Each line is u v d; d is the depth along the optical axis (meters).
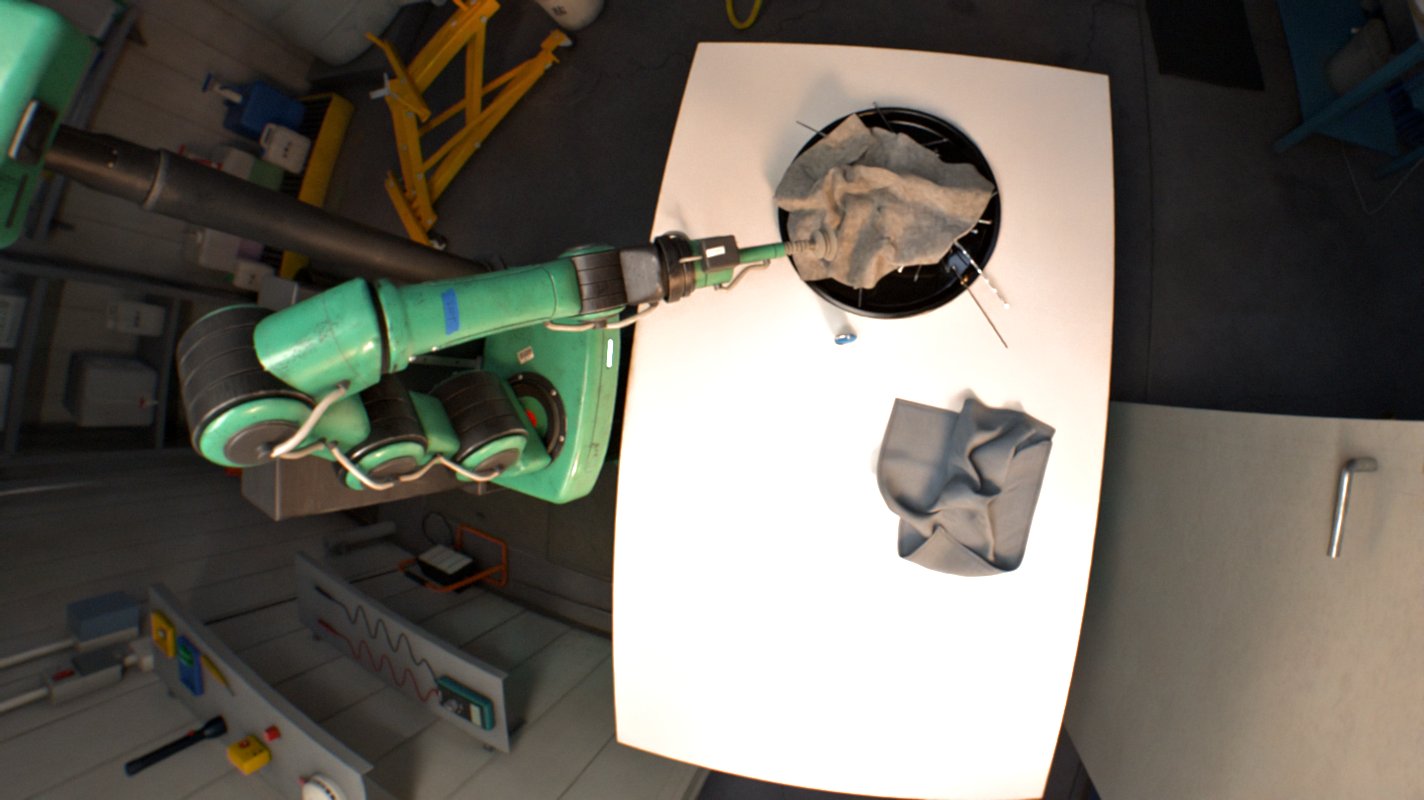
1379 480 0.477
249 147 1.461
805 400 0.725
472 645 1.012
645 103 1.701
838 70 0.825
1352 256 1.565
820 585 0.673
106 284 0.690
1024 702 0.630
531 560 1.396
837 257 0.724
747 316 0.749
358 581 0.978
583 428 0.591
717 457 0.710
